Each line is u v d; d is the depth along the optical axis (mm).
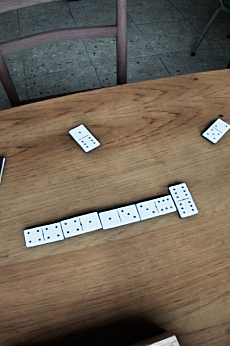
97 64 1615
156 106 463
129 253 342
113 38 1756
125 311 306
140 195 382
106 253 343
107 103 468
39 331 293
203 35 1485
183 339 286
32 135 437
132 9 1968
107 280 325
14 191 388
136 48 1694
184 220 362
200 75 504
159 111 457
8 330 293
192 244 346
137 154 415
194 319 298
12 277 327
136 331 293
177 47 1702
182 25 1847
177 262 334
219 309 302
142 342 269
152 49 1688
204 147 420
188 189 385
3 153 421
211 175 396
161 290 317
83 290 319
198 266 331
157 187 388
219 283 318
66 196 383
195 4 2031
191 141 426
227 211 367
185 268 330
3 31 1860
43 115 457
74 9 1985
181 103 466
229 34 1742
